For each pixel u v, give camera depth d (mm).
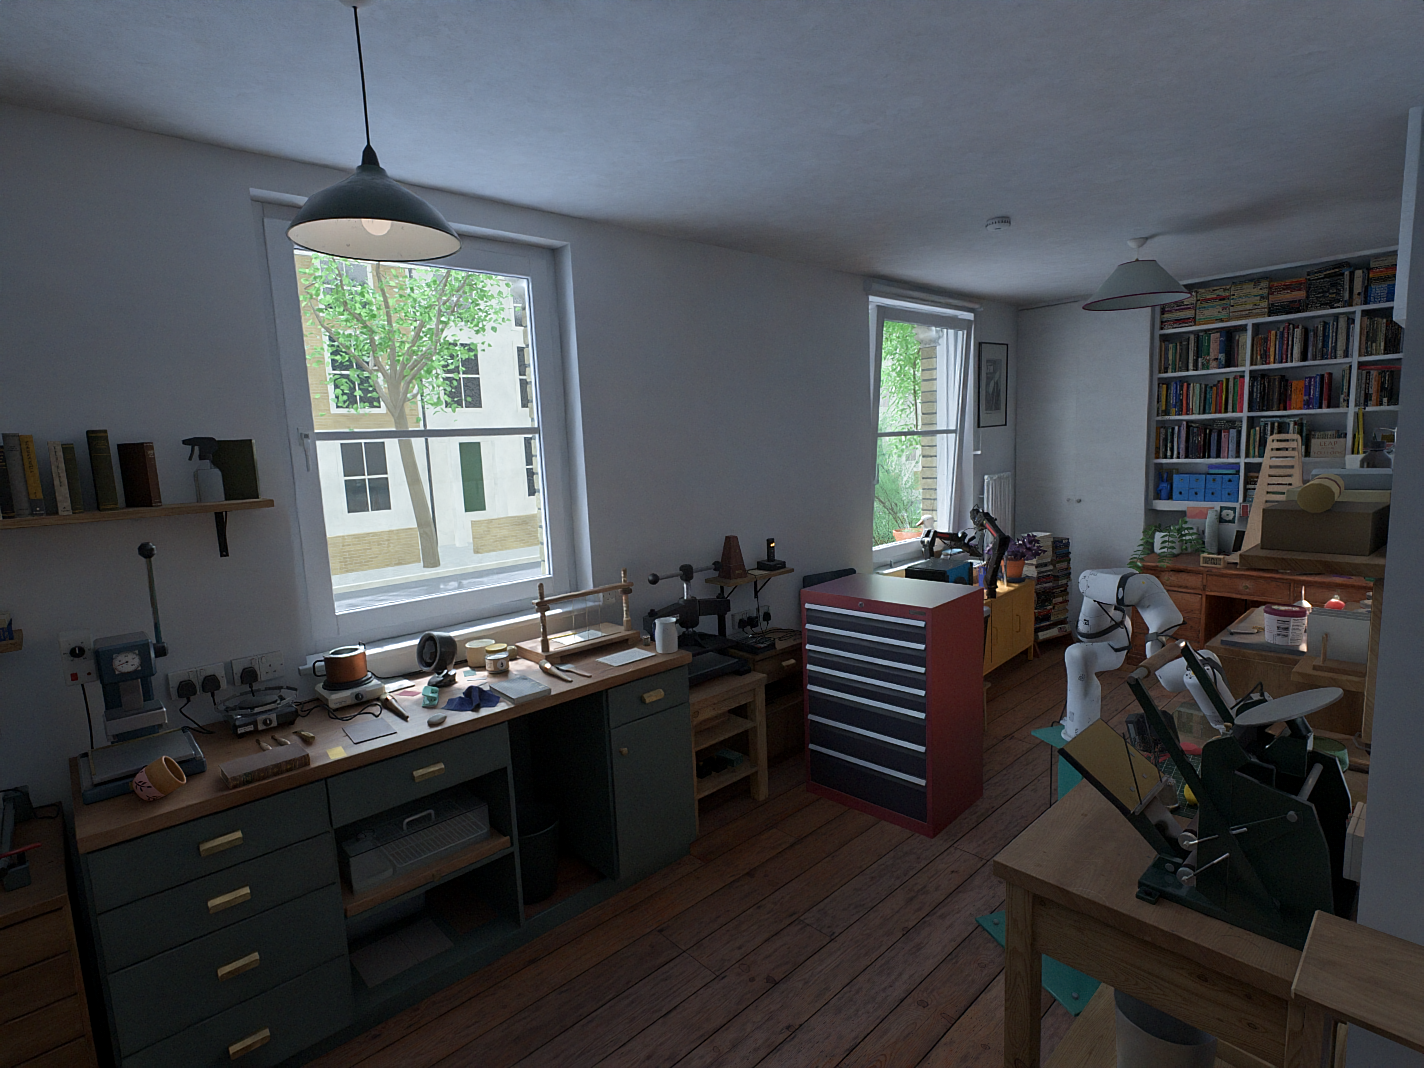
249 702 2311
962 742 3280
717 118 2246
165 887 1800
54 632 2103
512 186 2752
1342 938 1118
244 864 1913
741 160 2594
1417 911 1091
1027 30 1824
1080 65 2014
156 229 2198
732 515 3938
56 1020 1676
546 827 2970
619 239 3326
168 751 1982
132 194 2154
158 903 1792
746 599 4057
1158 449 5450
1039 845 1648
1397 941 1100
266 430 2429
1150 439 5479
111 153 2116
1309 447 4830
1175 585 4975
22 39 1675
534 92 2031
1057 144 2574
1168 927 1363
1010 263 4417
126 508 2130
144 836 1767
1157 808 1568
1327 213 3618
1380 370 4661
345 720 2331
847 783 3412
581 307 3215
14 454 1893
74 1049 1701
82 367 2105
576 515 3382
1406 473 1042
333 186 1485
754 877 2908
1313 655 1599
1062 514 5937
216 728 2318
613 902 2789
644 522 3534
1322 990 1042
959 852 3018
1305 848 1262
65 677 1919
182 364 2263
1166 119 2401
